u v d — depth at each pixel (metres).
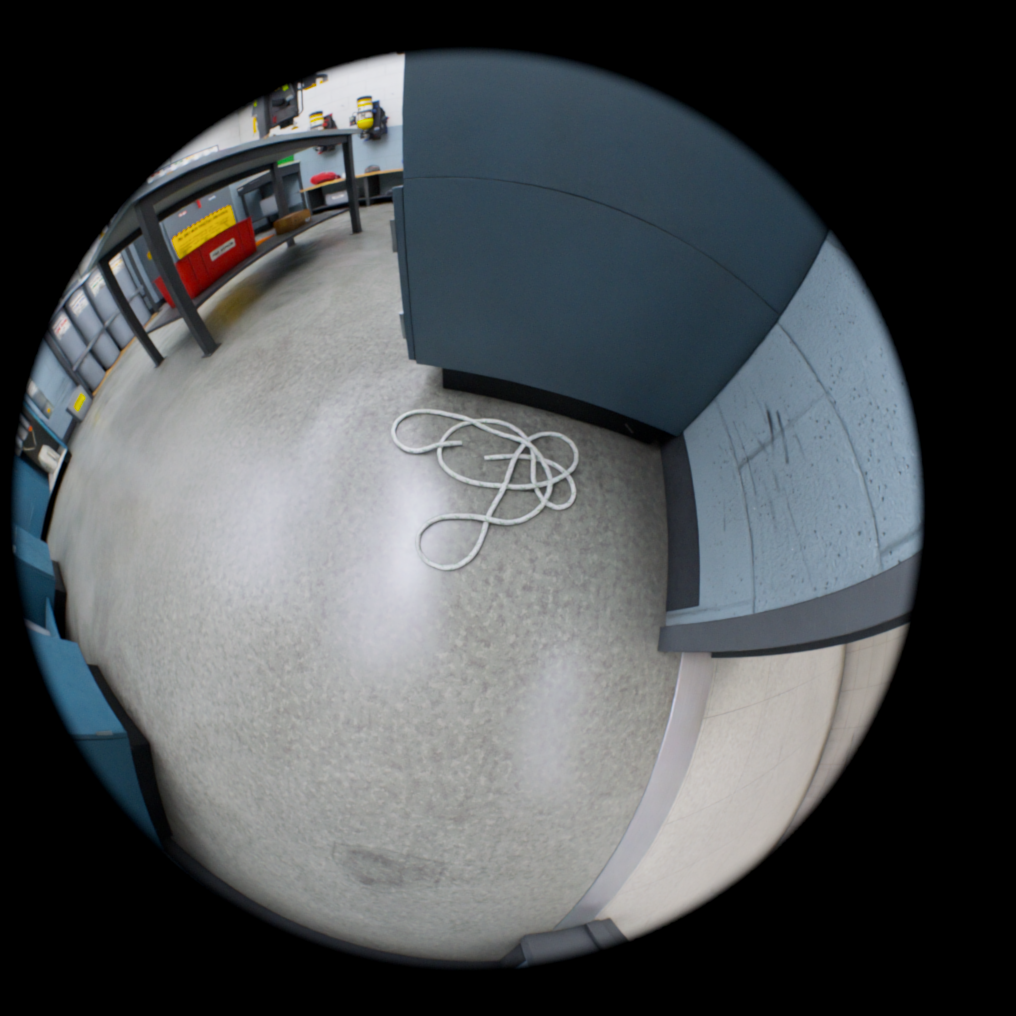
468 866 0.241
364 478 0.533
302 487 0.519
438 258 0.323
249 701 0.351
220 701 0.336
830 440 0.130
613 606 0.464
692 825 0.221
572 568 0.488
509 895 0.188
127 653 0.302
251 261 0.675
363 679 0.399
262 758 0.305
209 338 0.669
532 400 0.599
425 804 0.312
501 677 0.415
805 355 0.147
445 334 0.464
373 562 0.475
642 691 0.401
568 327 0.392
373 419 0.586
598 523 0.523
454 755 0.357
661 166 0.093
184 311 0.485
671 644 0.395
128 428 0.582
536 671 0.420
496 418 0.600
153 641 0.345
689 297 0.254
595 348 0.412
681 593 0.424
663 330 0.327
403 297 0.401
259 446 0.552
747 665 0.400
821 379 0.127
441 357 0.518
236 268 0.658
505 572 0.481
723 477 0.367
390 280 0.858
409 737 0.366
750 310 0.206
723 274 0.188
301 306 0.797
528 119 0.091
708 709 0.370
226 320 0.816
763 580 0.238
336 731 0.357
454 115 0.095
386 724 0.372
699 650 0.318
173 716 0.283
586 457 0.577
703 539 0.401
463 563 0.475
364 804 0.299
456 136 0.129
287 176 1.258
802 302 0.112
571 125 0.085
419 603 0.455
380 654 0.418
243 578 0.441
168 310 0.604
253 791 0.261
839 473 0.117
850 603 0.074
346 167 0.714
